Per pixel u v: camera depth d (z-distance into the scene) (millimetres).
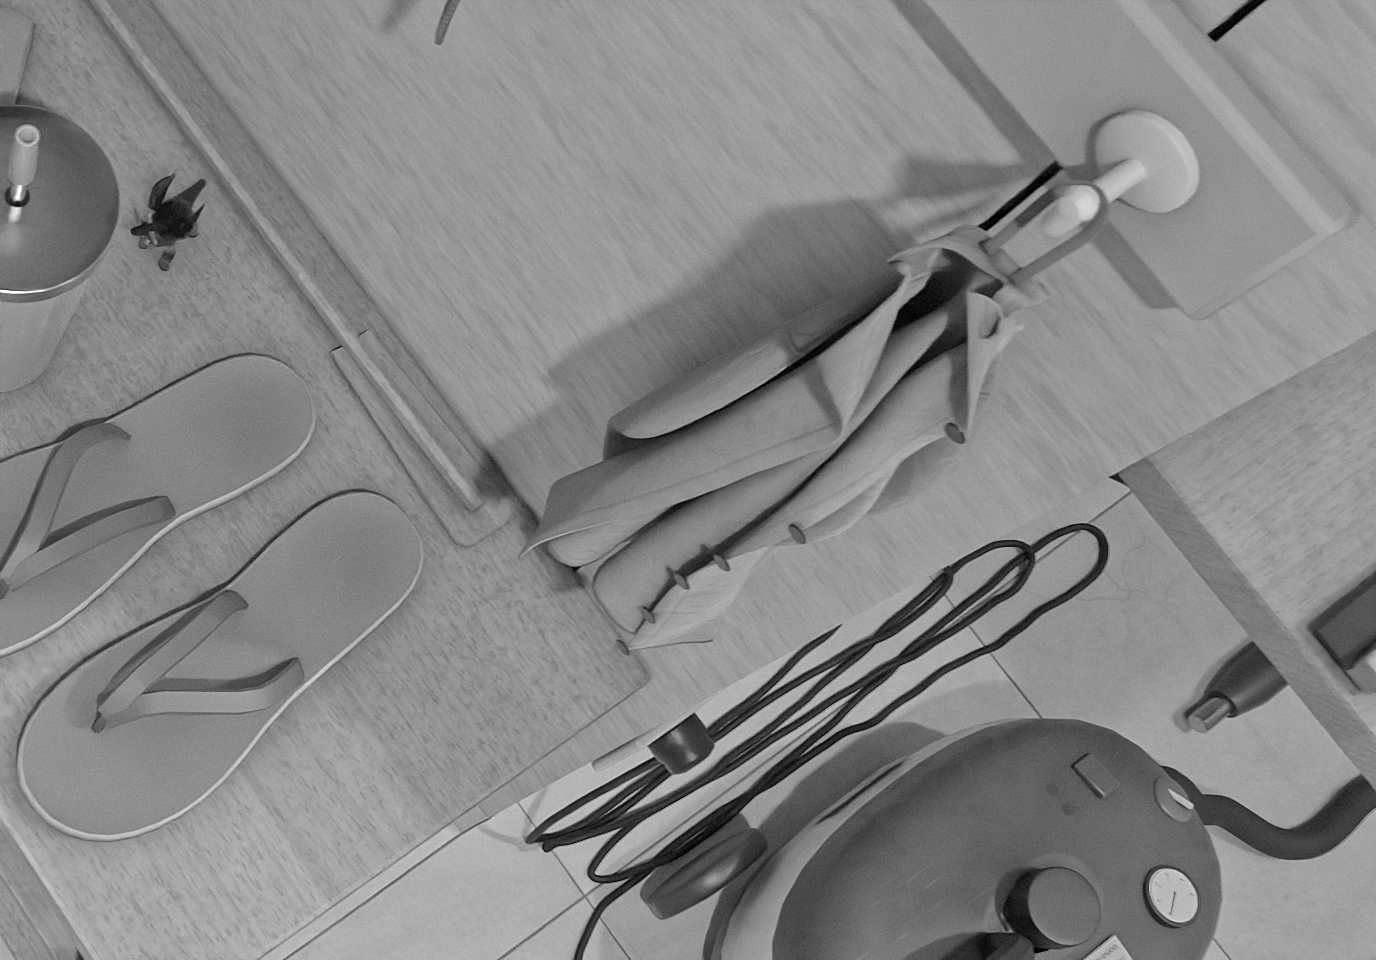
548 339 1074
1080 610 1715
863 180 799
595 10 889
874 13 747
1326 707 781
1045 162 714
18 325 1055
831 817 1502
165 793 1100
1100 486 1754
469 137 1035
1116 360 735
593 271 1002
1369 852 1679
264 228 1216
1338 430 806
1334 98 604
